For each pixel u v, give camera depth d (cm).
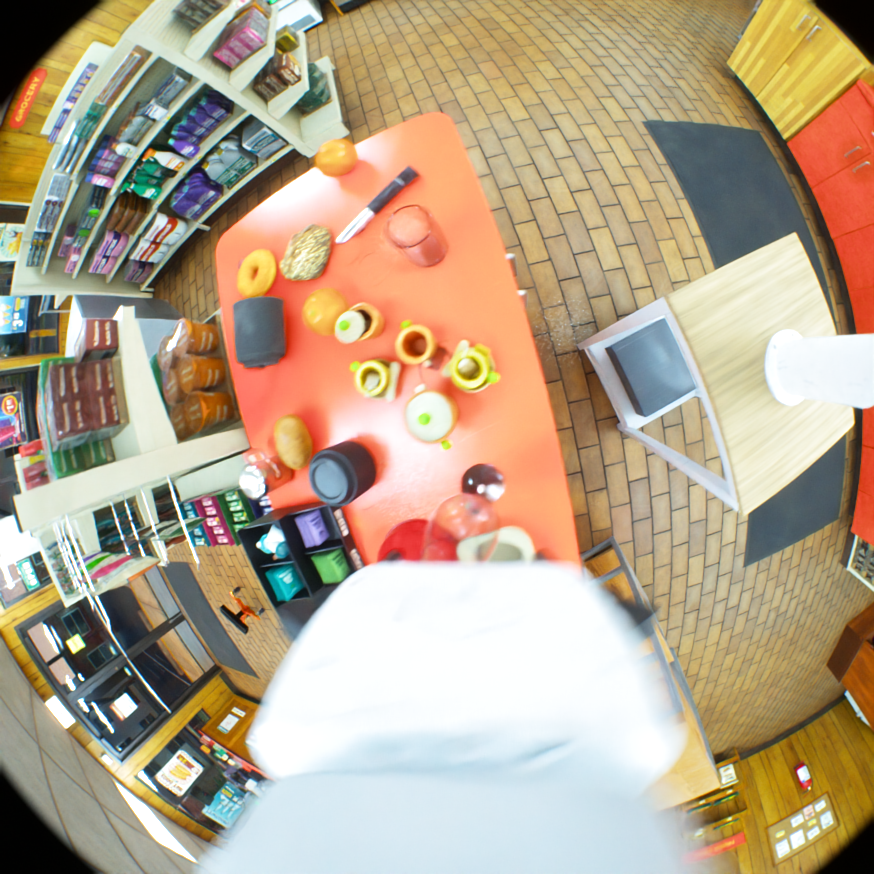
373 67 102.7
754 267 31.2
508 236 117.7
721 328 35.3
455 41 89.5
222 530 98.2
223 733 196.4
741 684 132.0
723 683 135.2
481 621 8.1
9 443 89.2
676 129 82.8
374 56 99.7
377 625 7.7
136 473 35.8
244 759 165.1
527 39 81.6
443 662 6.0
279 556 51.2
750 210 84.4
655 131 86.7
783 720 126.3
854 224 42.4
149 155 64.2
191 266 156.5
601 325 117.8
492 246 42.5
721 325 35.2
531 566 12.6
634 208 102.2
